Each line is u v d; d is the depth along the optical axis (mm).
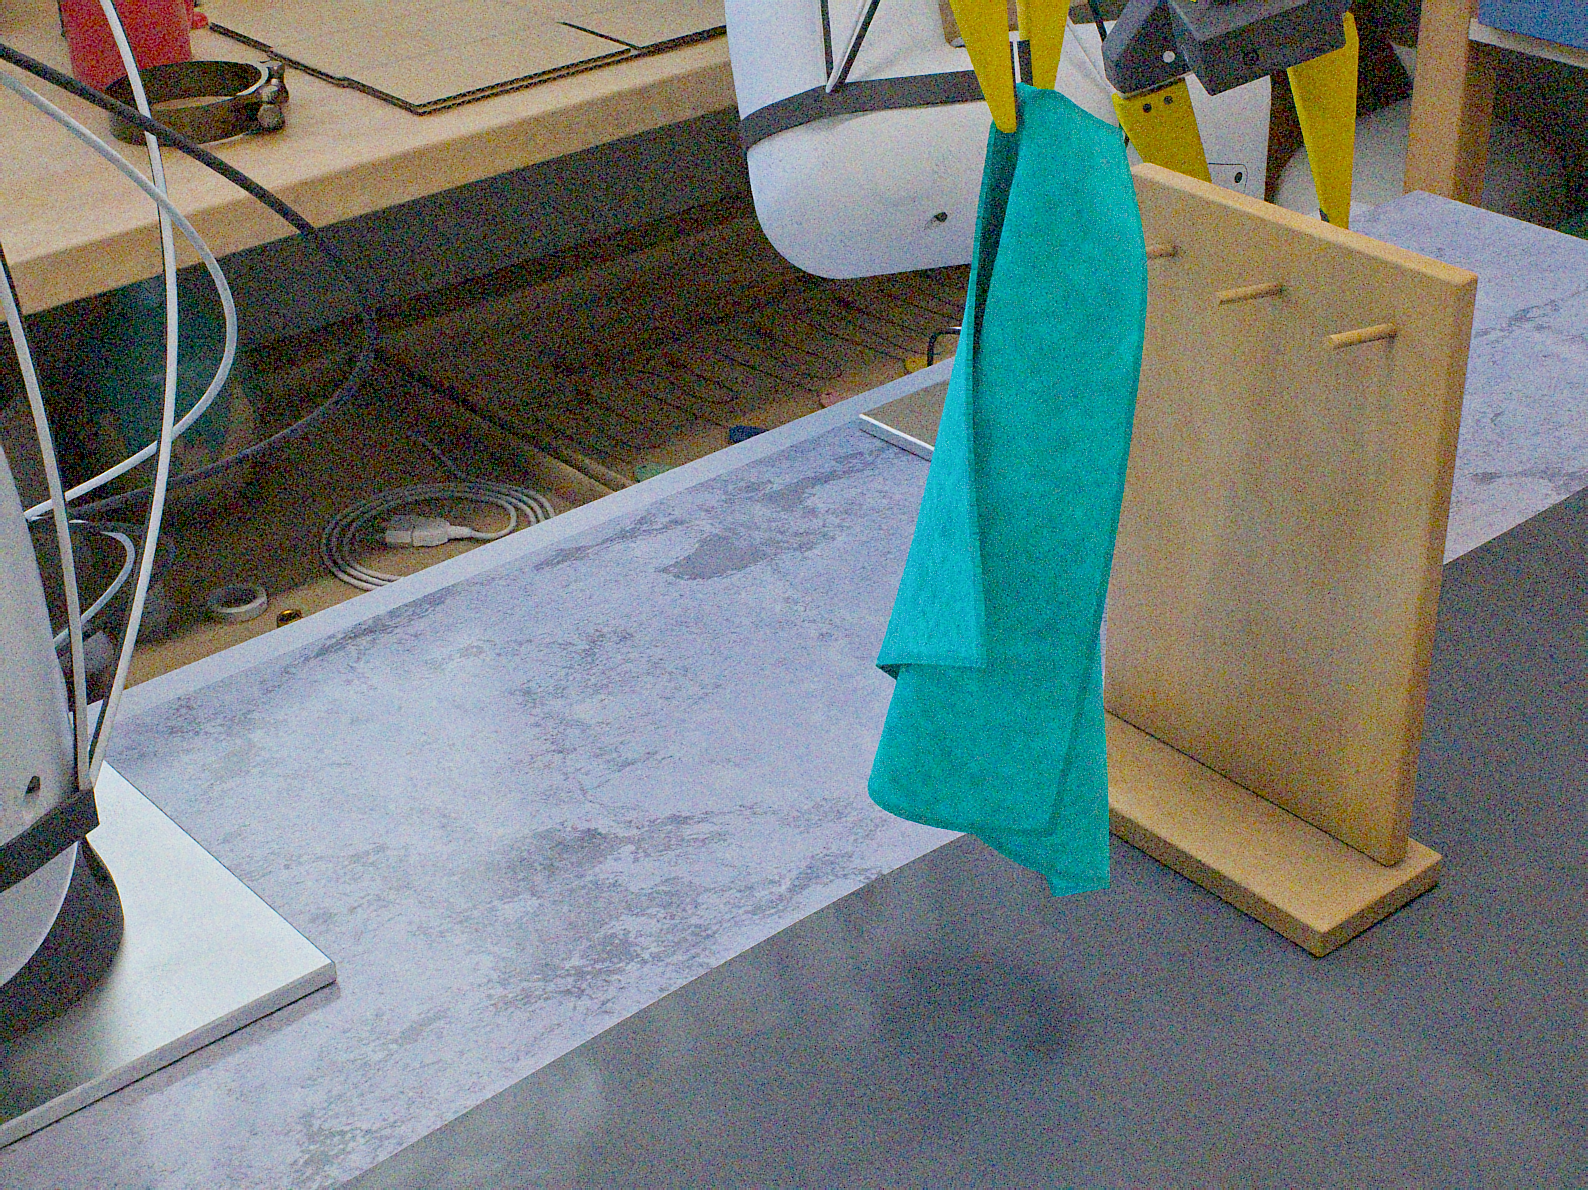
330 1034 1010
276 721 1228
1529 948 1037
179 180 1436
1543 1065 970
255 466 1862
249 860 1122
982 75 804
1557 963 1028
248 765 1193
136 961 1039
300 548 1788
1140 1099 960
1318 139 1161
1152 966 1034
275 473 1900
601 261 2295
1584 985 1014
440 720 1225
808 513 1414
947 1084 972
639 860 1114
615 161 2353
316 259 2166
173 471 1796
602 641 1290
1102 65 1333
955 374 858
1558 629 1273
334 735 1215
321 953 1041
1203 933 1050
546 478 1854
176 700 1249
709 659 1271
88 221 1379
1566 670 1236
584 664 1270
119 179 1441
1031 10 802
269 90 1503
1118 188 843
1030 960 1040
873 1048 992
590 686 1250
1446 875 1085
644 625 1304
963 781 912
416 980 1041
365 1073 988
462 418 1925
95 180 1441
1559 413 1506
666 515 1416
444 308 2203
